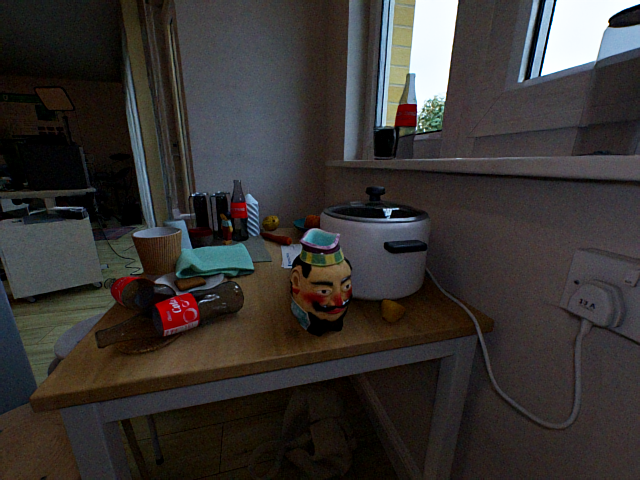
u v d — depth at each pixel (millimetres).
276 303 540
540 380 448
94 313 1866
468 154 673
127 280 506
